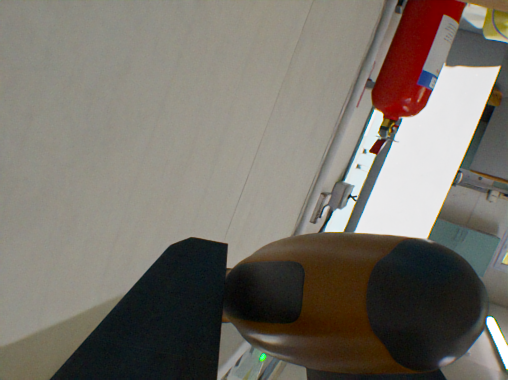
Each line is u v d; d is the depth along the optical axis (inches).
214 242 4.73
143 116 12.86
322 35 26.19
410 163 102.84
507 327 171.79
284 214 36.62
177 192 16.82
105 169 12.22
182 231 18.72
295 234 43.83
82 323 14.29
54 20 8.74
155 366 3.44
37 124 9.44
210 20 14.15
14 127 8.92
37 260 11.13
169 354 3.56
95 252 13.38
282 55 21.37
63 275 12.37
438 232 200.31
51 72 9.22
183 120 15.08
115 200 13.25
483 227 204.43
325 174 42.56
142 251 16.13
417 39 43.26
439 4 42.43
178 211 17.57
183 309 3.94
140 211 14.85
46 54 8.92
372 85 46.77
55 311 12.67
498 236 202.43
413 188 102.87
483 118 184.54
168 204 16.53
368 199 106.22
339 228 105.19
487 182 182.76
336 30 28.64
